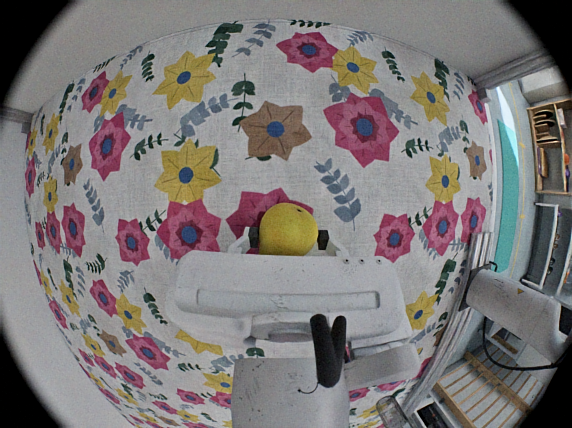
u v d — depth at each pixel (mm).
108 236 220
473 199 258
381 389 317
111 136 198
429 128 233
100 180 206
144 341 252
